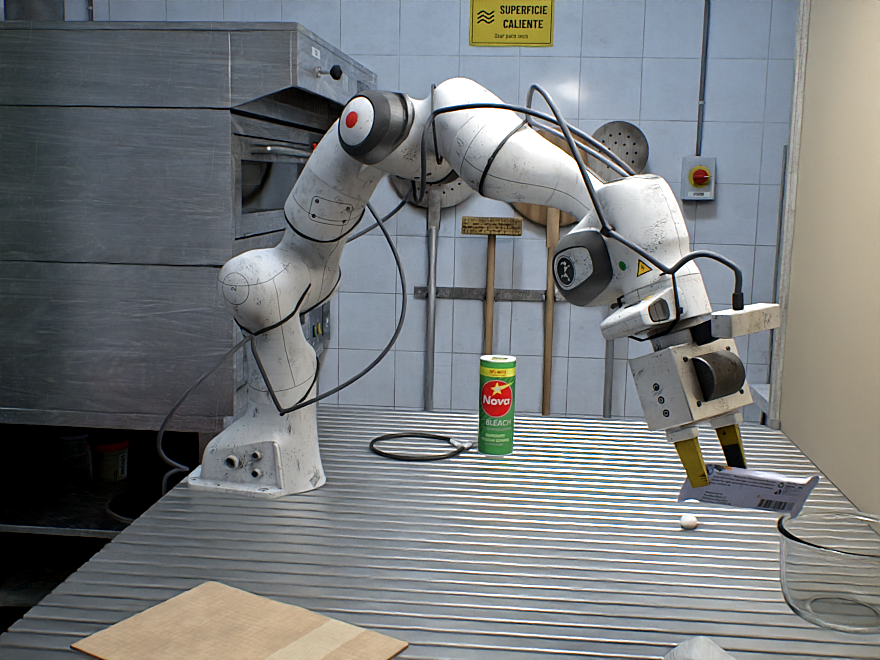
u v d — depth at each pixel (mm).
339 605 1173
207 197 2271
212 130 2246
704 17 3196
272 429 1572
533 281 3398
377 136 1338
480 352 3454
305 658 1034
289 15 3339
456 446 1860
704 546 1388
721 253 3323
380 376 3502
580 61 3272
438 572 1287
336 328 3490
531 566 1309
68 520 2551
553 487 1642
